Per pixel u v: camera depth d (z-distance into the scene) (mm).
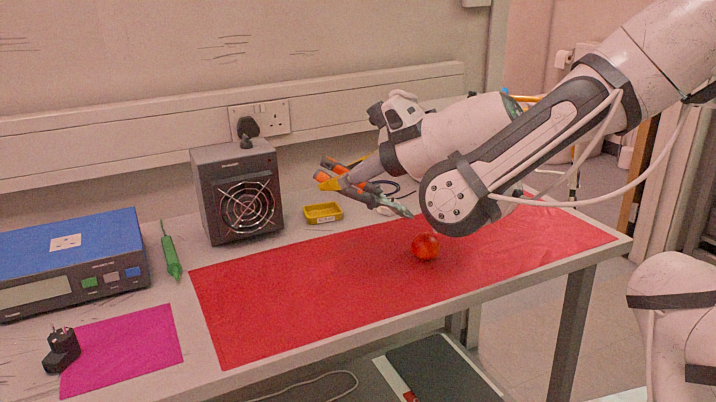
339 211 1179
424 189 655
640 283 634
